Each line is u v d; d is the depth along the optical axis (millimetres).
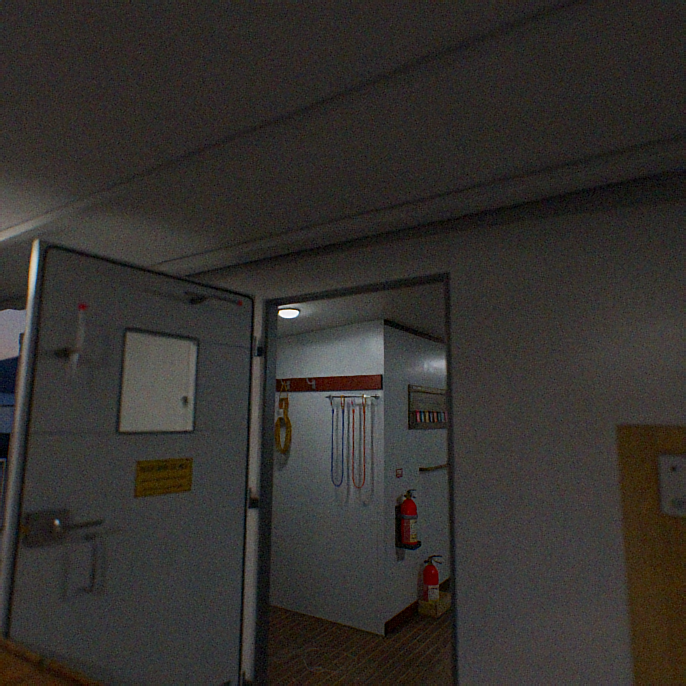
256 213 1857
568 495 1564
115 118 1273
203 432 2027
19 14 945
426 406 3923
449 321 1847
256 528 2217
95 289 1725
